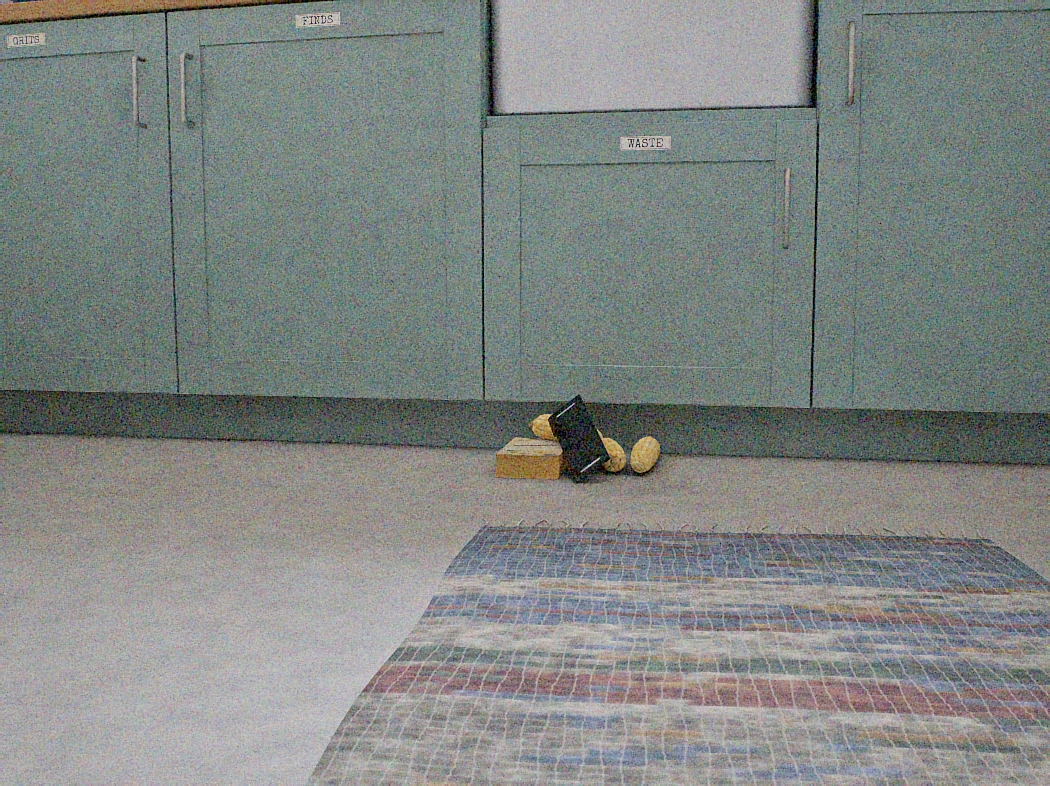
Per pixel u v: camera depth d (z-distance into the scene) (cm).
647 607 106.4
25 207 211.9
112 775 71.3
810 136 180.2
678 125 184.3
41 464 187.8
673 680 87.4
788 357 185.3
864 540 132.1
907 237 179.4
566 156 188.8
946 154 176.5
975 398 179.8
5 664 91.5
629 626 100.8
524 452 177.6
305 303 202.3
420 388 199.3
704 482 171.4
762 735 76.6
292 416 213.1
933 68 175.3
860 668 89.4
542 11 189.7
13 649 95.2
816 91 183.9
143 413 219.7
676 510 151.5
